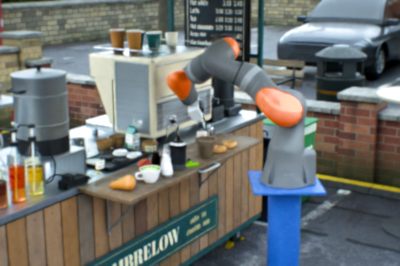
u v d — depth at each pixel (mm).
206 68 3051
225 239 4250
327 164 5994
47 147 2953
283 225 3056
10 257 2666
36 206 2741
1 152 3523
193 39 4656
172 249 3677
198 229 3893
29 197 2817
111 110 3714
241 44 4448
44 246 2825
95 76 3729
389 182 5701
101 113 7426
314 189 2967
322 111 5884
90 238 3077
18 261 2706
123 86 3624
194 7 4596
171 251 3671
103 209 3133
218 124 4154
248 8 4369
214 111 4174
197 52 3851
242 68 3004
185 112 3809
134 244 3362
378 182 5757
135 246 3372
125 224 3295
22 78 2871
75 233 2984
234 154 3519
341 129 5786
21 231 2698
